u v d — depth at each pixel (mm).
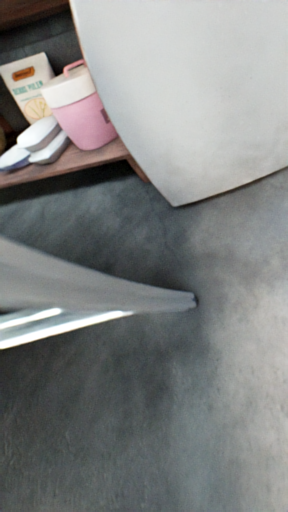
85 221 253
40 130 245
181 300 151
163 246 285
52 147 277
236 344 118
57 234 178
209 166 385
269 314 179
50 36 370
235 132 389
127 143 258
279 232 373
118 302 62
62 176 349
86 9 152
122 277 173
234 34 306
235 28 303
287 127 470
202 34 276
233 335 133
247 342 124
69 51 453
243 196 476
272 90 398
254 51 340
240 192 489
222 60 313
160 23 232
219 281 237
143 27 219
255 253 316
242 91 360
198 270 252
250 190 498
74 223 230
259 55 349
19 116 321
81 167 307
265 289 232
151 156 296
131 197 394
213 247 317
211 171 394
